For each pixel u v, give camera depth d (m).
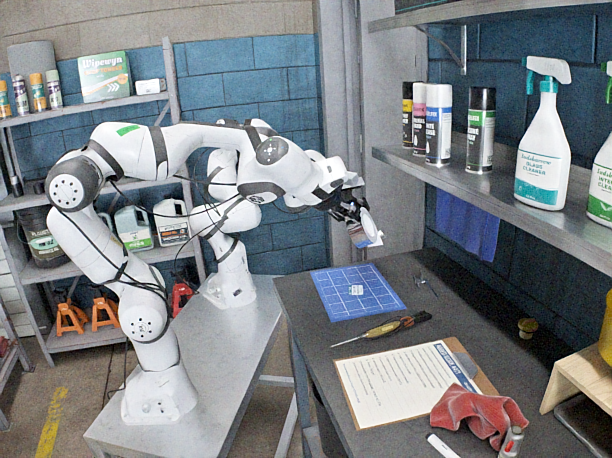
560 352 0.906
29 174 2.226
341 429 0.768
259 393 2.056
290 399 2.008
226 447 0.962
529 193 0.712
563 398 0.743
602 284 0.809
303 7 2.371
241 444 1.745
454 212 1.170
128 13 2.091
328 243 2.928
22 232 2.295
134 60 2.201
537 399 0.779
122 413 1.015
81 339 2.287
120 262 0.866
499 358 0.918
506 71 0.993
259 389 2.084
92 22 2.045
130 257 0.903
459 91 1.209
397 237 2.896
